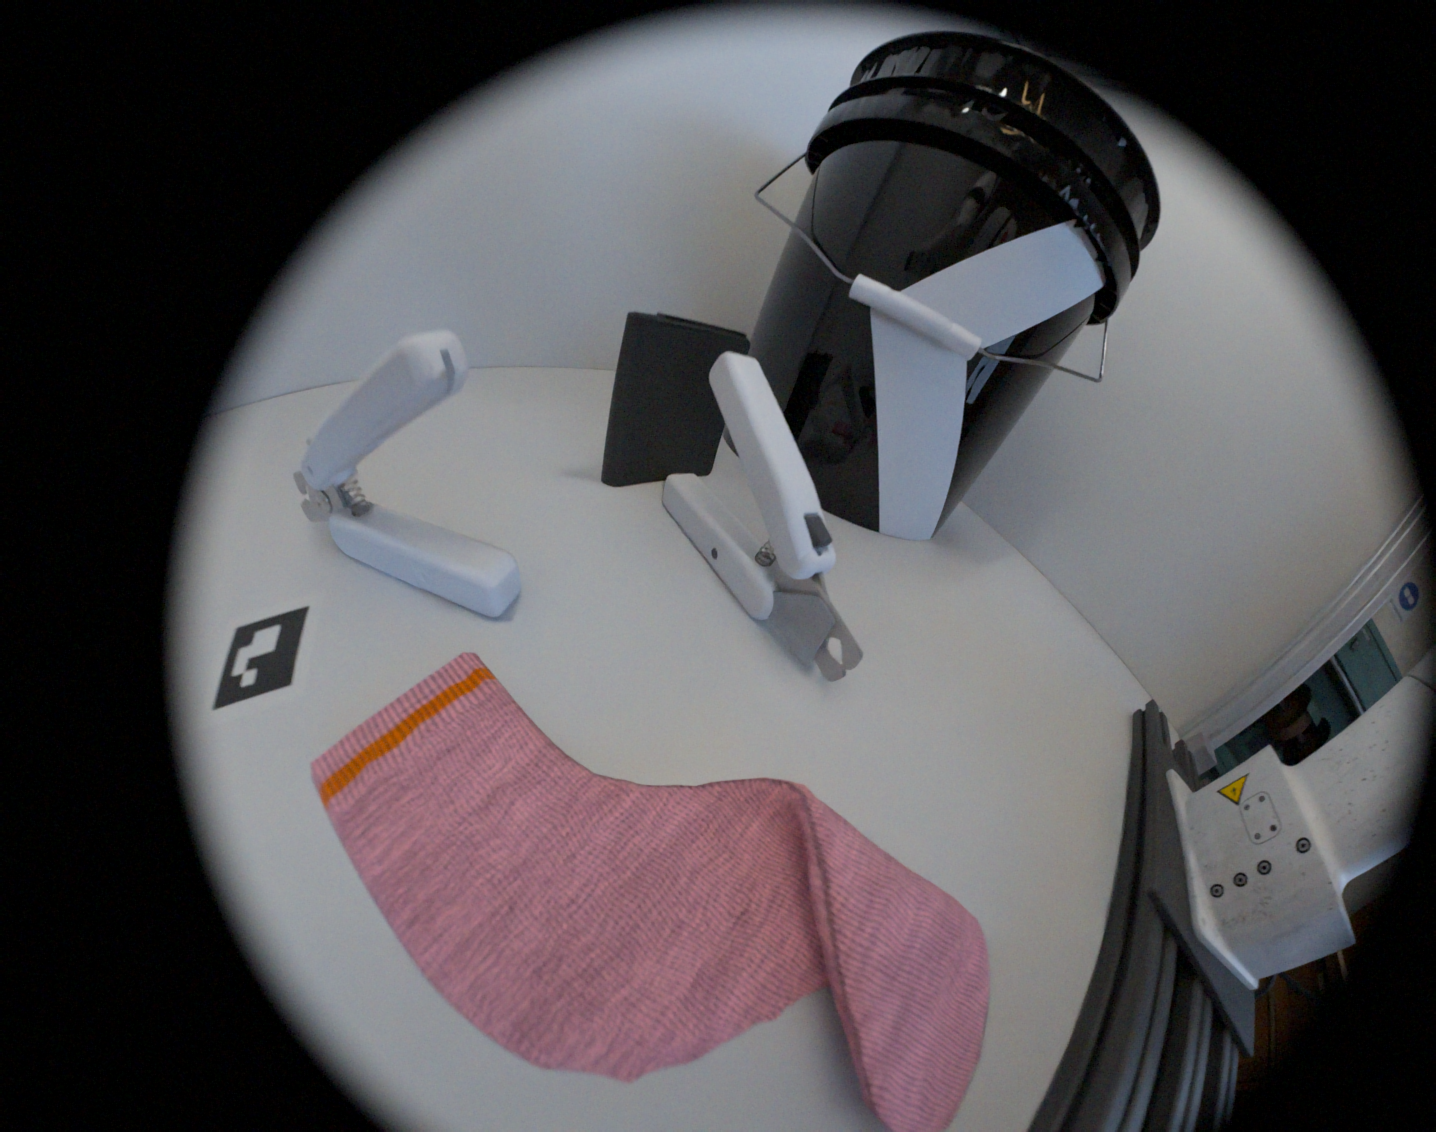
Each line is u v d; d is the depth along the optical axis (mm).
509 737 87
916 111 80
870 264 164
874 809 130
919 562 298
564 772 89
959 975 80
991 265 143
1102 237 107
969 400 216
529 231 186
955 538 392
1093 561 429
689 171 213
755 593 162
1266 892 77
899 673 189
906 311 166
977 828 141
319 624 72
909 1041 63
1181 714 365
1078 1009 91
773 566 167
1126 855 158
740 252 329
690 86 123
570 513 169
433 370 54
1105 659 383
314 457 58
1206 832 125
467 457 164
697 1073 55
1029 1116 57
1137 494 358
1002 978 96
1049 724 221
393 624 91
